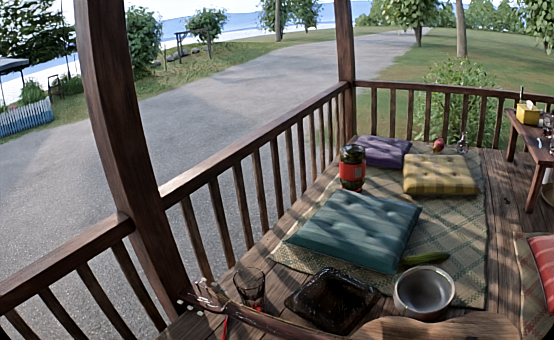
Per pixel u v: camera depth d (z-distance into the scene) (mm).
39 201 2208
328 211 1173
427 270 765
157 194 732
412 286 771
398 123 3465
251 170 2681
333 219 1113
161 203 744
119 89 614
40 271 445
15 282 389
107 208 2147
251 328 729
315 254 1027
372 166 1620
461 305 659
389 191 1367
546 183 1062
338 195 1279
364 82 2009
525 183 1167
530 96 1401
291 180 1470
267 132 1205
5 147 3987
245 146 1086
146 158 697
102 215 2045
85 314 1097
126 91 631
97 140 647
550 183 1053
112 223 648
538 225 857
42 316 991
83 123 4960
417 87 1824
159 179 2624
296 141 3243
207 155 3085
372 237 991
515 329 430
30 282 412
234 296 859
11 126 4881
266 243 1118
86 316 1086
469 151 1626
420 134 2862
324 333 603
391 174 1519
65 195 2343
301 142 1523
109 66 584
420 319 623
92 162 3102
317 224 1097
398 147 1673
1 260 1322
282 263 997
